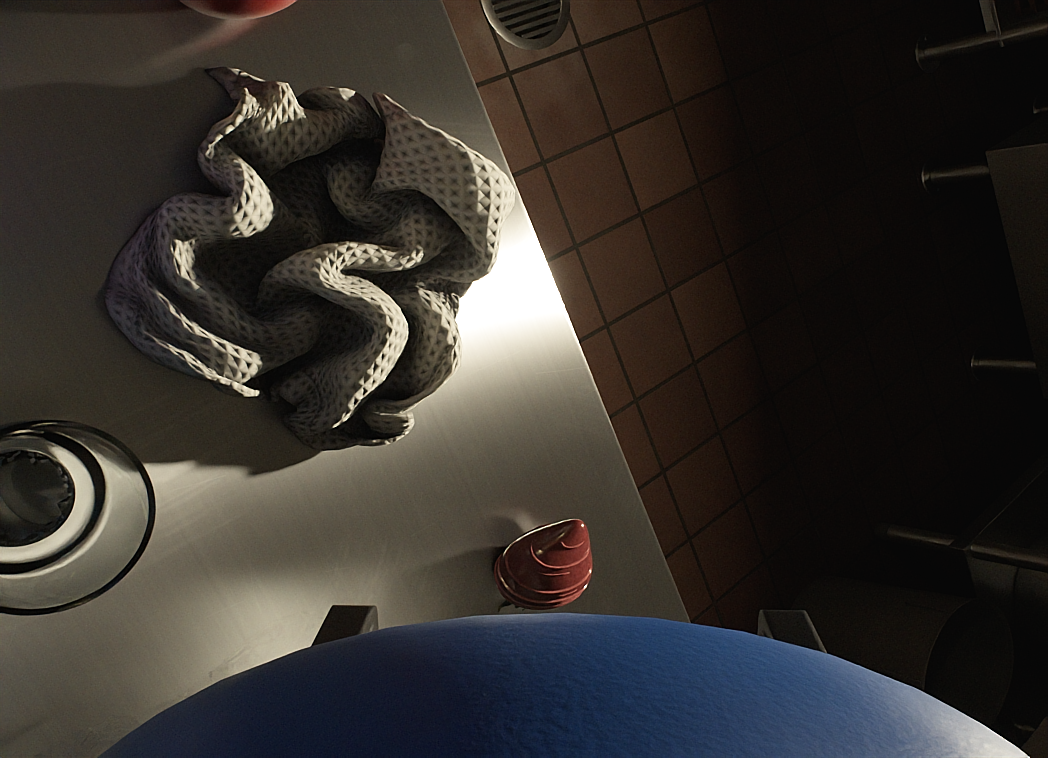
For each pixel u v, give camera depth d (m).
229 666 0.411
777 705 0.055
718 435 1.880
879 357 2.157
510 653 0.059
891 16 2.123
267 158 0.382
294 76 0.414
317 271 0.381
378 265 0.395
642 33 1.722
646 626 0.064
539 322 0.494
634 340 1.745
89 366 0.374
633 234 1.732
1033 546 2.117
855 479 2.130
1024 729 2.146
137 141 0.380
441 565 0.468
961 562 2.002
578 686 0.055
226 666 0.410
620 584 0.533
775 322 1.957
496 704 0.053
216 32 0.395
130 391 0.383
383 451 0.447
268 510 0.417
